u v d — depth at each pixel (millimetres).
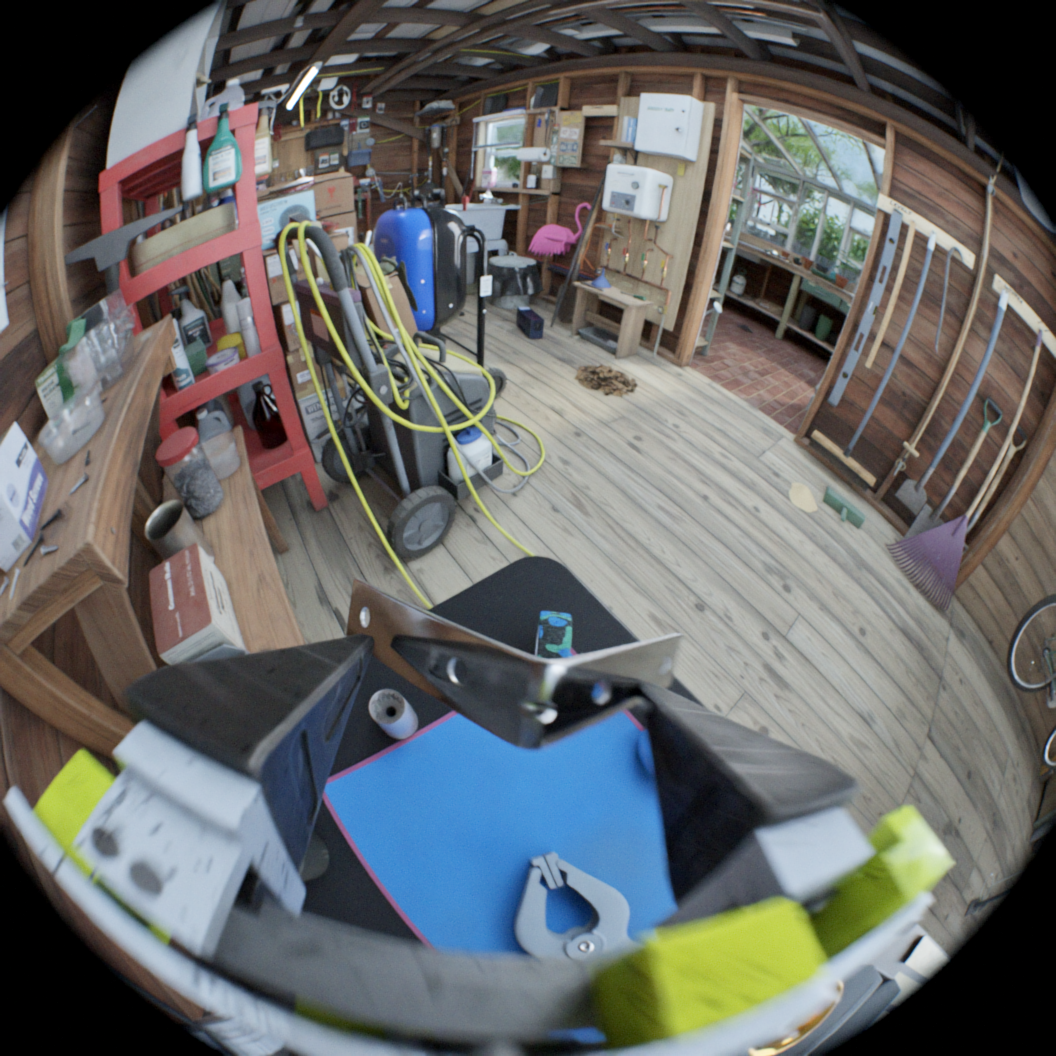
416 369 976
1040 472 586
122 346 406
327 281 869
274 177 2309
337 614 1146
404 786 258
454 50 1051
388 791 253
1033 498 667
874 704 966
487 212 2651
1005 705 746
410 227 1233
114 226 328
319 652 75
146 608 616
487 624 364
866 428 1635
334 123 2207
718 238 1782
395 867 211
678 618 1218
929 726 846
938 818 543
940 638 1121
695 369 2492
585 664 74
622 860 225
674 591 1287
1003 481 892
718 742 65
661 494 1599
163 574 485
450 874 213
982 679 913
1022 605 789
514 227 3082
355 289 787
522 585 395
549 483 1593
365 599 106
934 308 944
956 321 854
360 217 3247
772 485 1714
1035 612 588
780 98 818
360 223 3423
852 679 1045
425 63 1236
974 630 1124
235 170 469
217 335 1187
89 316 293
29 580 122
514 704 69
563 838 239
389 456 1343
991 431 895
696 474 1706
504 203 2773
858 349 1475
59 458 220
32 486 155
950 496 1184
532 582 398
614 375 2150
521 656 69
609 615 378
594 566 1338
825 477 1823
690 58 850
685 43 844
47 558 140
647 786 268
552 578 403
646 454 1769
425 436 1158
